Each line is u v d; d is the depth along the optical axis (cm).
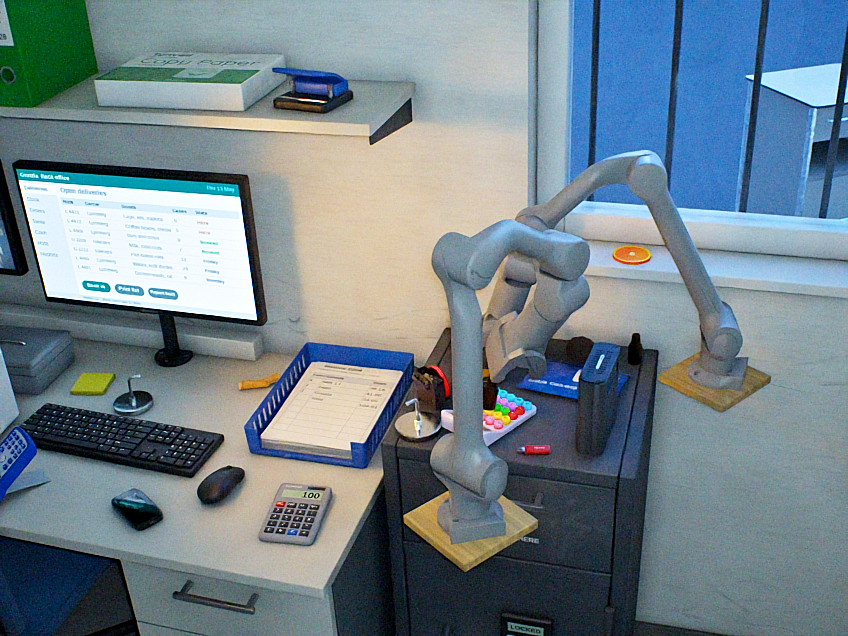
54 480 193.5
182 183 202.9
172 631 186.8
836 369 196.9
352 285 219.8
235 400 216.5
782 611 229.0
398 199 206.6
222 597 177.9
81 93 195.4
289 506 181.3
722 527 222.5
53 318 242.7
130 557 175.2
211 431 206.5
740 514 219.5
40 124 223.1
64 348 228.2
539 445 176.3
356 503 184.2
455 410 147.6
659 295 200.2
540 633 190.1
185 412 213.1
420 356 223.6
